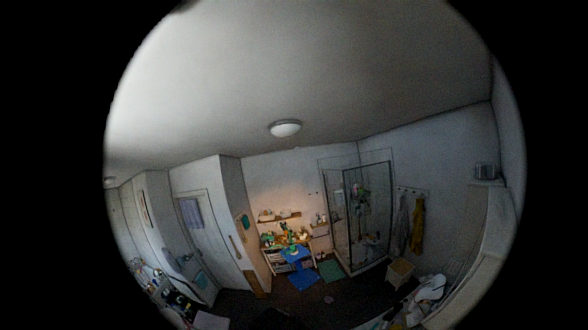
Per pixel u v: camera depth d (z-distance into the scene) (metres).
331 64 0.310
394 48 0.200
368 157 2.230
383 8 0.071
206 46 0.104
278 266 1.815
